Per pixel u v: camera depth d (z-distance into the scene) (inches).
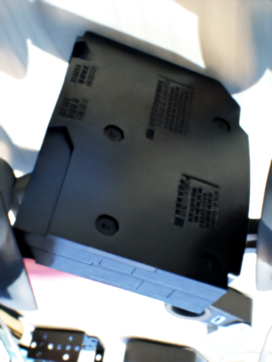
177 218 6.11
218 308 11.85
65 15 7.19
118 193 6.03
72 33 7.41
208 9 6.76
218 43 7.14
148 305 13.90
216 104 7.35
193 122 7.02
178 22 6.98
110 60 7.14
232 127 7.20
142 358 15.31
